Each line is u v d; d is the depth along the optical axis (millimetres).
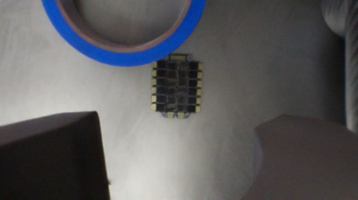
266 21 220
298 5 217
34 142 70
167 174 248
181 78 228
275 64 227
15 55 229
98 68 230
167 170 248
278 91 231
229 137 240
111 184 251
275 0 217
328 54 225
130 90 233
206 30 222
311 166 50
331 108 234
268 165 50
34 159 71
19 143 67
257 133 68
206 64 228
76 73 231
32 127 79
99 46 202
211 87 232
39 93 235
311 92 231
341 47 223
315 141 64
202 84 231
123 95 234
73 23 199
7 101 237
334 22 203
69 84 233
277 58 226
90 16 221
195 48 225
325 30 221
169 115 235
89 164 94
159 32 223
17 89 234
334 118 235
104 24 222
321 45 223
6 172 64
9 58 229
